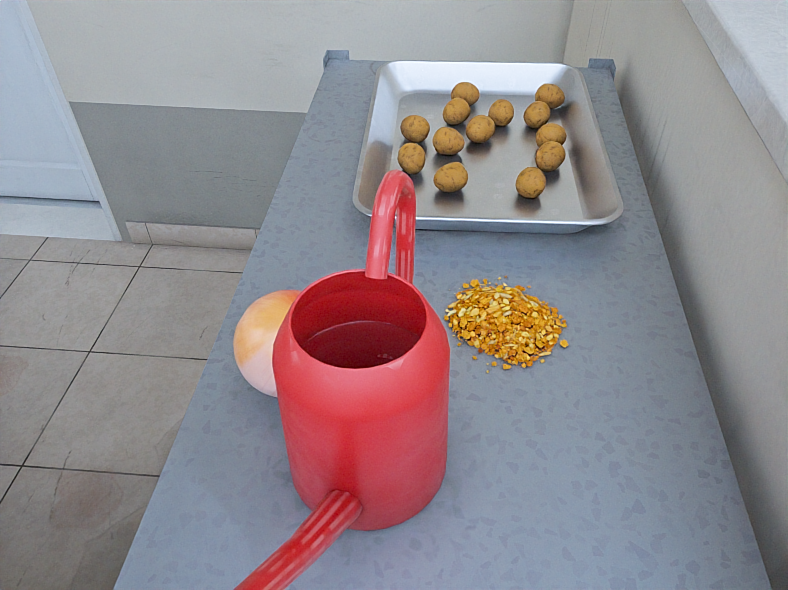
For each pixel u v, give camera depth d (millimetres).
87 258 1948
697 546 417
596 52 1121
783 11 558
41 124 1974
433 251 629
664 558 412
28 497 1388
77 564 1284
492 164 733
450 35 1477
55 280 1878
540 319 556
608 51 1029
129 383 1605
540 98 809
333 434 355
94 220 2082
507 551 415
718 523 428
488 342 535
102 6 1511
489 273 605
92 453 1464
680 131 673
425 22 1463
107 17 1527
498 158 742
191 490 447
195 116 1683
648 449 468
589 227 654
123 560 1288
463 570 407
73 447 1475
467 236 645
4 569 1279
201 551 417
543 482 450
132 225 1946
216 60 1573
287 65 1563
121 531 1331
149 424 1518
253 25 1505
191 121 1694
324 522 343
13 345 1699
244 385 512
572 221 605
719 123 575
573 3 1395
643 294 584
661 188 722
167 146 1754
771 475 450
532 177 668
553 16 1428
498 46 1484
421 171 724
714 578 403
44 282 1872
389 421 349
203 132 1713
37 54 1806
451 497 442
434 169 727
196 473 457
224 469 459
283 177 722
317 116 821
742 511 434
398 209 448
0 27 1776
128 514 1358
